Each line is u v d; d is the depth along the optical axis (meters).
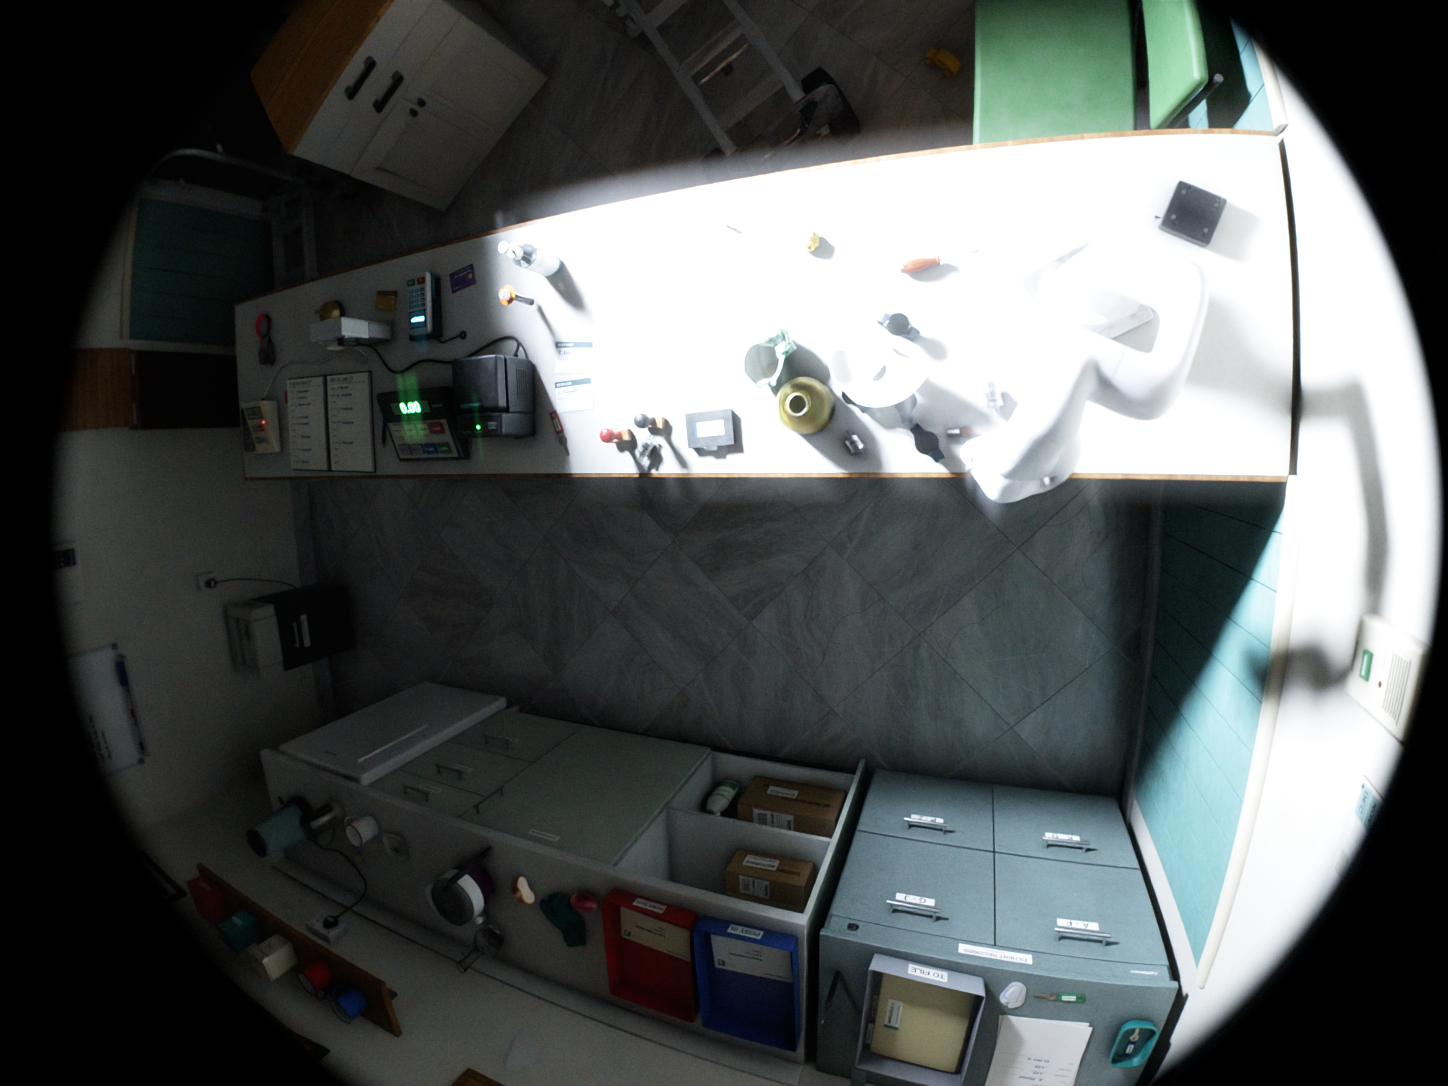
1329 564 0.845
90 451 2.174
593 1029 1.624
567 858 1.691
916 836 1.792
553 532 2.648
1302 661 0.912
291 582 3.161
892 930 1.420
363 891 2.098
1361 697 0.681
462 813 1.935
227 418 2.725
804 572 2.263
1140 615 1.877
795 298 1.229
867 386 1.158
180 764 2.546
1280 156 0.914
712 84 2.145
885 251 1.155
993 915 1.443
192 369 2.545
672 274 1.317
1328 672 0.824
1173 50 1.045
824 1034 1.456
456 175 2.527
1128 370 0.696
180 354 2.484
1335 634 0.814
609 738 2.476
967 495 2.026
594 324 1.401
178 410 2.496
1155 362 0.695
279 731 3.071
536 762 2.282
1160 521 1.740
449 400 1.511
